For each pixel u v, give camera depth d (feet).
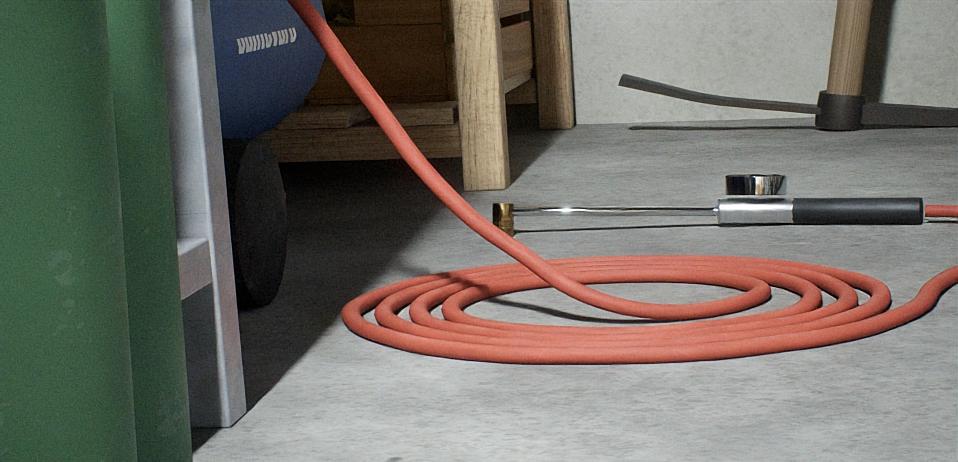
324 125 6.686
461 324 4.174
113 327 1.244
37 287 1.188
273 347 4.189
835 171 6.774
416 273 5.051
